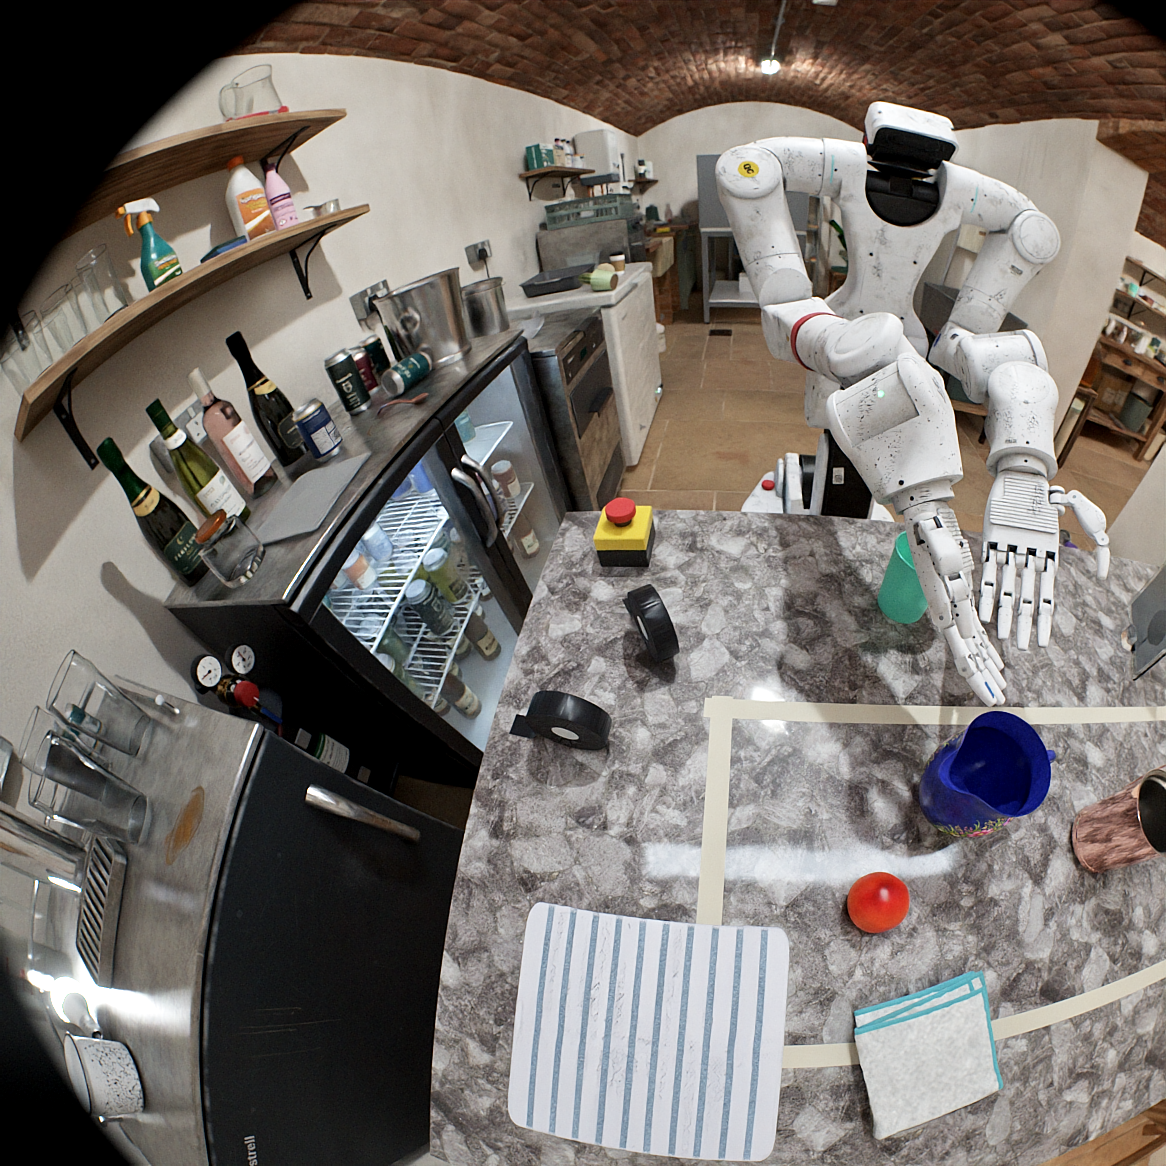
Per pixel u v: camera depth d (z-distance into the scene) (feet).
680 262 10.668
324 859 1.135
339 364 1.944
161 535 1.138
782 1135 0.771
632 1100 0.847
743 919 1.166
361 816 1.239
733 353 9.332
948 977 1.004
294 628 1.490
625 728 1.522
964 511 5.866
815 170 1.225
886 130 0.929
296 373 2.241
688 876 1.244
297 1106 0.572
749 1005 1.015
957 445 0.979
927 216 1.331
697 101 6.757
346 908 1.192
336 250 2.051
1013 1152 0.585
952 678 1.582
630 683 1.619
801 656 1.661
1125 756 1.327
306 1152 0.469
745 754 1.458
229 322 1.407
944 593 1.014
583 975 1.068
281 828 0.965
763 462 6.487
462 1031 0.936
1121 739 1.371
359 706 2.212
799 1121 0.795
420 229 2.925
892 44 2.193
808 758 1.441
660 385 7.427
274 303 1.725
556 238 5.234
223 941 0.618
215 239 0.898
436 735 2.470
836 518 2.094
